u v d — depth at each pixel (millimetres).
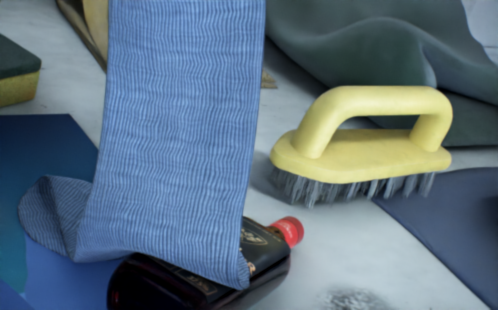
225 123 479
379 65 817
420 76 804
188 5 461
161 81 485
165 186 483
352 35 839
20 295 507
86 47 822
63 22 856
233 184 475
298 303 578
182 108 485
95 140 683
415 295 624
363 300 600
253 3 458
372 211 709
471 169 826
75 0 896
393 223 702
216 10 462
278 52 946
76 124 690
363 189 734
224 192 475
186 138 485
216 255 467
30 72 691
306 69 876
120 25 481
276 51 947
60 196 575
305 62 864
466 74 838
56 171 626
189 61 478
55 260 542
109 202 488
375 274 633
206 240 469
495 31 1452
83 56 804
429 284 642
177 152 485
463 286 652
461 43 1099
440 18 1079
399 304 609
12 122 666
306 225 663
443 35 1076
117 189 489
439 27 1074
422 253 676
